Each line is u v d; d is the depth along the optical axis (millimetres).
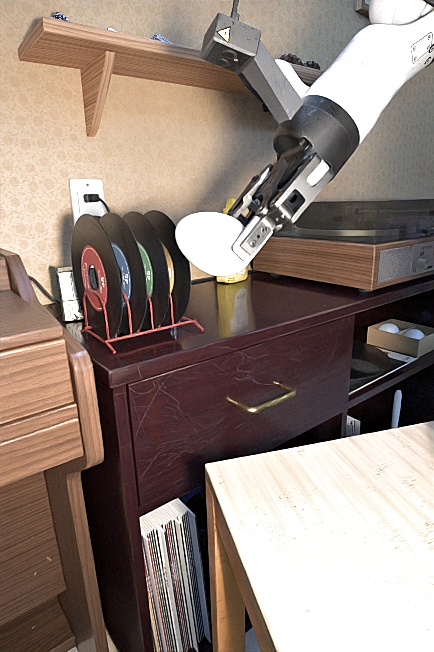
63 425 443
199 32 907
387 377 950
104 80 717
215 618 471
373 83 379
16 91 721
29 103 738
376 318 1277
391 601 279
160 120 898
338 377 795
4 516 692
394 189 1505
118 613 715
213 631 496
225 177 1036
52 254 821
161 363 526
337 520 352
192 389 577
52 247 818
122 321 601
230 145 1024
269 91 380
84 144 812
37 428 426
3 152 730
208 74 835
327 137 373
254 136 1063
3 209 750
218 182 1026
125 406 516
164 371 532
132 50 685
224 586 448
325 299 790
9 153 736
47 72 744
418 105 1486
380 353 1079
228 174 1039
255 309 734
